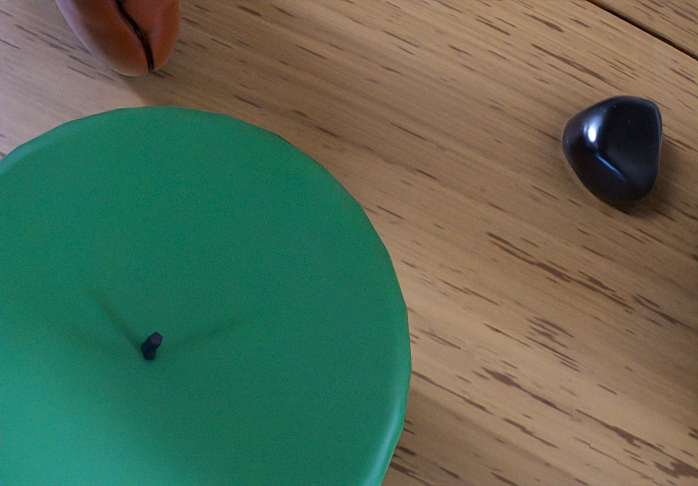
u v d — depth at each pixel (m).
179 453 0.099
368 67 0.221
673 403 0.205
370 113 0.218
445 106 0.220
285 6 0.224
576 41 0.230
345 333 0.102
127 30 0.177
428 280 0.207
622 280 0.213
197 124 0.105
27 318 0.100
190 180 0.105
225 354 0.103
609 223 0.216
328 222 0.104
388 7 0.227
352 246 0.103
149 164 0.105
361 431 0.098
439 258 0.209
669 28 0.235
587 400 0.203
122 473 0.097
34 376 0.099
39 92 0.211
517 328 0.206
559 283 0.211
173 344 0.103
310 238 0.104
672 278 0.214
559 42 0.229
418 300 0.206
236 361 0.103
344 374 0.100
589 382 0.205
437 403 0.200
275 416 0.100
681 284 0.214
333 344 0.102
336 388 0.100
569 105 0.224
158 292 0.105
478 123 0.220
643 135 0.205
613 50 0.231
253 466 0.098
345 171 0.213
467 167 0.216
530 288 0.209
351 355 0.101
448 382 0.201
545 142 0.220
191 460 0.099
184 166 0.105
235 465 0.098
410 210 0.212
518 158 0.218
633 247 0.215
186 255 0.105
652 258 0.215
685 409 0.205
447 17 0.228
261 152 0.105
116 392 0.101
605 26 0.233
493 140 0.219
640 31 0.234
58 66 0.213
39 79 0.211
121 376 0.101
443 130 0.218
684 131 0.226
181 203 0.105
